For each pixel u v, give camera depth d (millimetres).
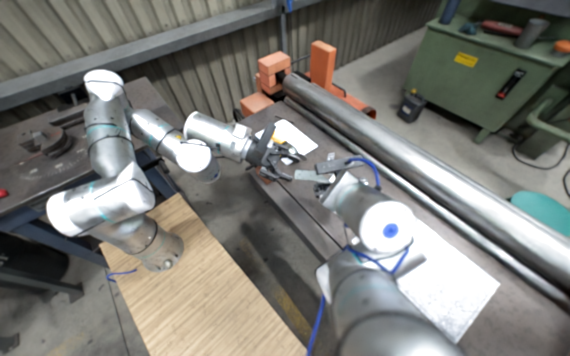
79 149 958
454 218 743
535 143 1904
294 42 2313
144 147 961
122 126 666
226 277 817
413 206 764
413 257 411
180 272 835
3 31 1192
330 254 1379
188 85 1936
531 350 531
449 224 753
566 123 1701
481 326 562
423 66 2128
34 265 1401
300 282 1482
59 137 917
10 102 1222
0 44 1198
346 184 501
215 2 1670
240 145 671
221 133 669
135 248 691
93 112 640
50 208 517
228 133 672
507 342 542
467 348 539
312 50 1297
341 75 2900
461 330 556
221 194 1917
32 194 829
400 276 425
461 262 649
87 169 889
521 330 554
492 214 634
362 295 268
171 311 761
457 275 629
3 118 1383
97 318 1416
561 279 563
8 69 1286
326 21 2395
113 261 871
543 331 551
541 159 1970
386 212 366
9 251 1279
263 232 1698
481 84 1851
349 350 209
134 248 689
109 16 1396
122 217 576
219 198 1894
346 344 221
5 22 1163
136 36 1526
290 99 1163
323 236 1448
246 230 1714
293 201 1610
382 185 820
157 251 766
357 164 578
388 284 298
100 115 639
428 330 193
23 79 1292
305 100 1028
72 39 1363
